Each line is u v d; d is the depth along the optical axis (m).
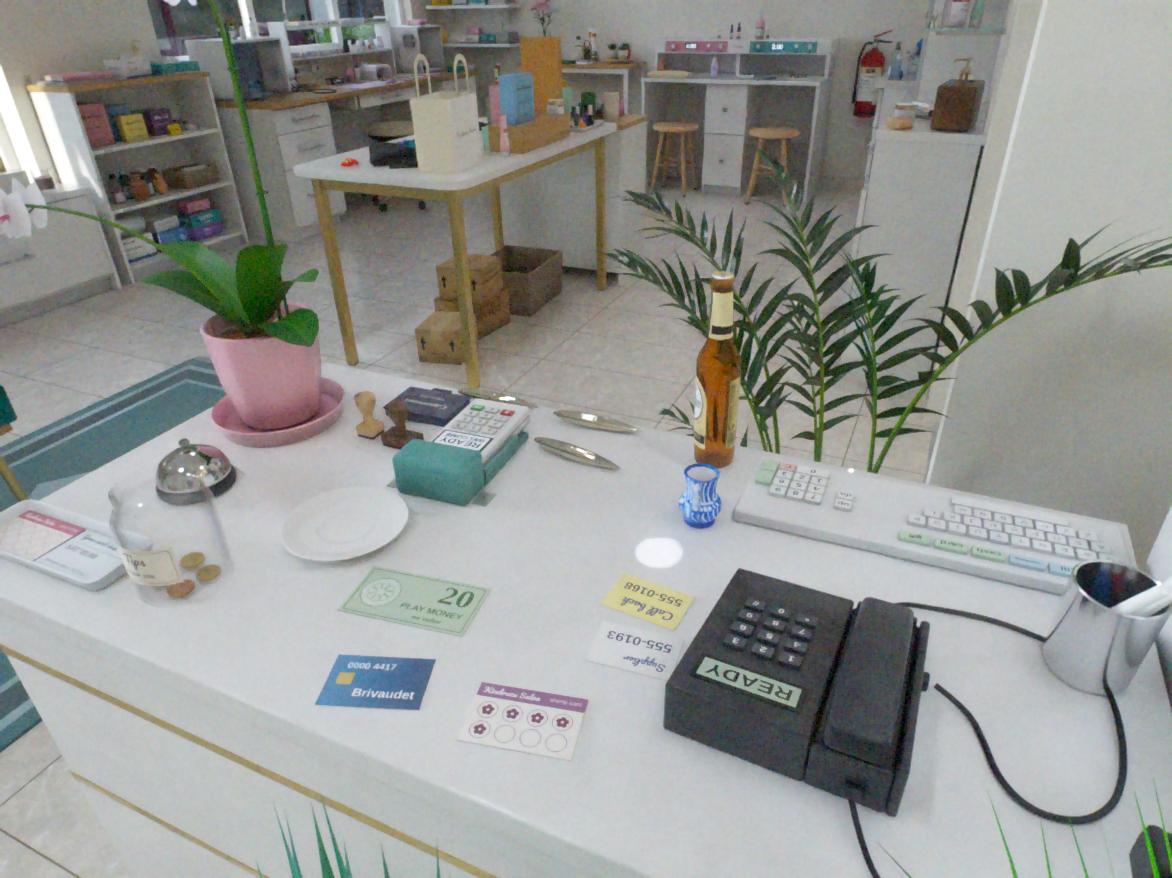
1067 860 0.495
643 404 2.686
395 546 0.790
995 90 2.225
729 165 5.279
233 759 0.731
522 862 0.593
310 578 0.748
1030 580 0.711
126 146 3.776
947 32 2.265
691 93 5.590
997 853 0.500
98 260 3.723
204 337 0.923
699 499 0.782
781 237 4.455
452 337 2.942
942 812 0.525
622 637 0.671
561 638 0.673
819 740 0.525
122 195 3.894
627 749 0.573
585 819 0.525
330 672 0.642
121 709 0.796
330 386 1.077
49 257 3.515
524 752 0.571
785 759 0.539
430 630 0.684
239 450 0.963
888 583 0.727
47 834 1.336
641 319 3.382
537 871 0.589
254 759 0.714
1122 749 0.559
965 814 0.523
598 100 5.939
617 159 3.491
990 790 0.539
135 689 0.755
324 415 1.029
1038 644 0.657
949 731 0.582
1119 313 1.063
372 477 0.904
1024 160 1.026
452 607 0.708
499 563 0.763
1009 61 2.007
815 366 2.930
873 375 1.181
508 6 5.699
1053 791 0.537
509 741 0.579
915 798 0.534
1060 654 0.616
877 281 2.613
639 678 0.632
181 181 4.169
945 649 0.654
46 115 3.617
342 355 3.100
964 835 0.511
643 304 3.543
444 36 6.081
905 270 2.558
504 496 0.865
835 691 0.533
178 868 0.972
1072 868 0.490
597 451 0.946
